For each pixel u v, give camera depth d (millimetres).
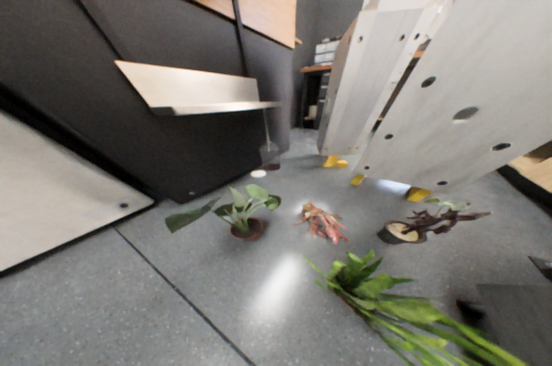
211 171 685
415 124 426
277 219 574
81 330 306
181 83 418
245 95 618
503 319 223
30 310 339
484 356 147
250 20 499
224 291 360
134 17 310
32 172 358
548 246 435
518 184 724
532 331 194
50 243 441
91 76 302
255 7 492
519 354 194
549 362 172
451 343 272
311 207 589
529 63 267
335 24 1583
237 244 478
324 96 1801
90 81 304
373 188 746
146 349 279
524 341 196
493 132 350
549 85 271
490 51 281
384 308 236
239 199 301
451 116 372
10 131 312
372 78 559
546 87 274
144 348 280
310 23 1577
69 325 313
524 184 700
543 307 196
